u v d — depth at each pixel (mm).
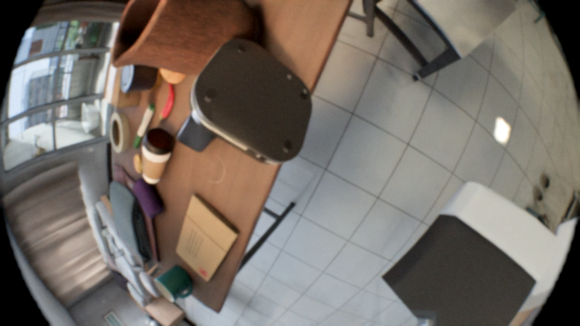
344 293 1180
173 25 137
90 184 1683
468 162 770
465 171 785
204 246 389
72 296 975
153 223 472
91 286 1551
